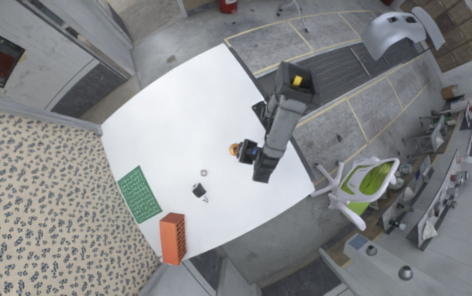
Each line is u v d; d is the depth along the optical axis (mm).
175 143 665
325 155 1536
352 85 1591
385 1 1628
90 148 559
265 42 1590
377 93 1578
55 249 206
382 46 947
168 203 653
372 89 1580
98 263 326
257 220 652
